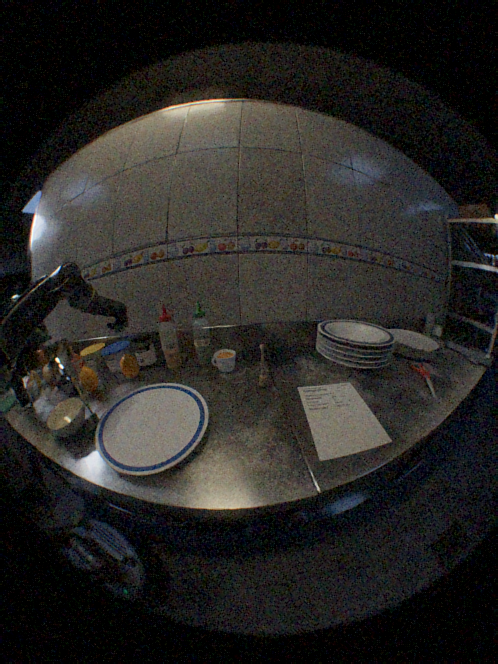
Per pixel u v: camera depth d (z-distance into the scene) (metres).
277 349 0.642
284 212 0.512
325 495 0.171
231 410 0.340
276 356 0.586
